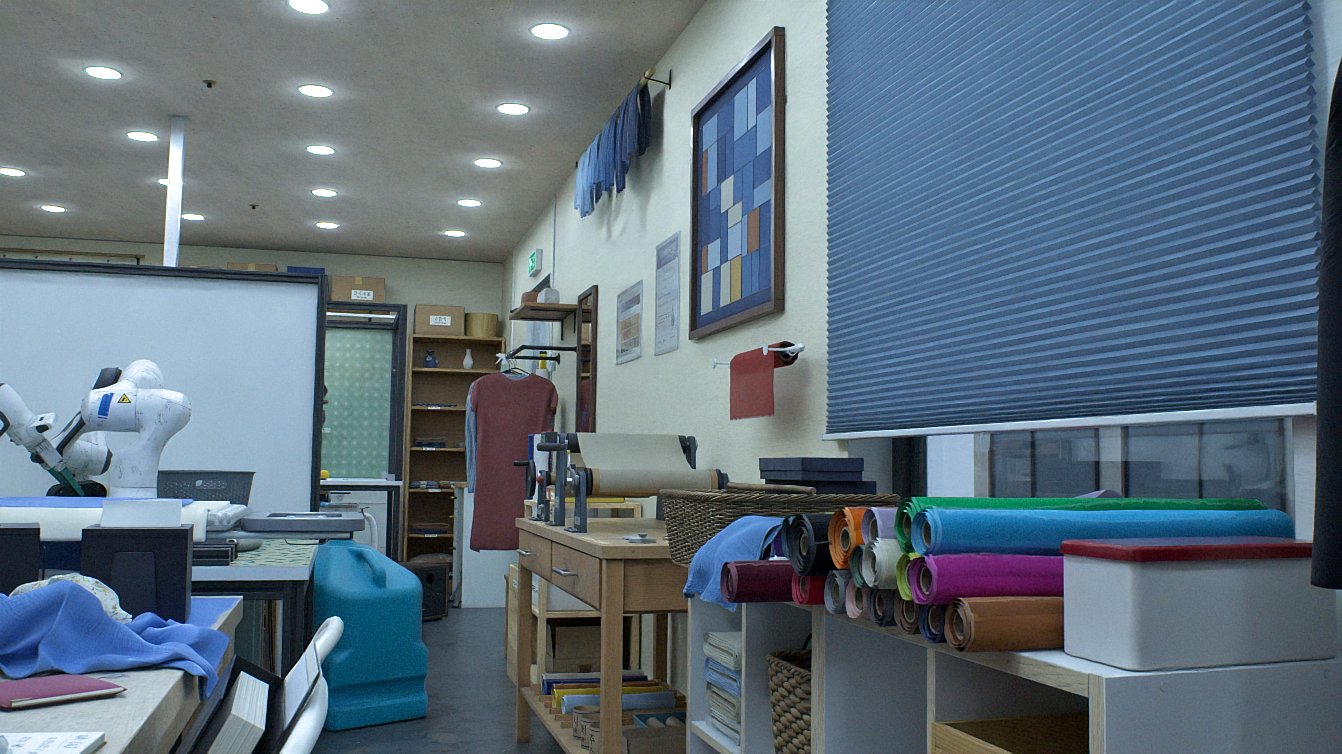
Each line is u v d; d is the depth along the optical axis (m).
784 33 3.272
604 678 2.689
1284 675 1.258
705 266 3.903
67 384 3.546
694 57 4.160
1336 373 1.064
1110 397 1.763
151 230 8.139
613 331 5.295
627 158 4.624
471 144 5.897
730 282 3.637
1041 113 1.972
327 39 4.431
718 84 3.758
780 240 3.219
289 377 3.740
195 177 6.605
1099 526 1.468
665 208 4.480
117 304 3.605
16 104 5.228
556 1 4.056
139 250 8.556
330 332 6.776
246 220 7.787
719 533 2.135
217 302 3.693
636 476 3.308
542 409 6.265
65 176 6.581
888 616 1.547
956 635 1.369
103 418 2.719
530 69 4.765
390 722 4.242
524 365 7.968
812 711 1.933
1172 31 1.645
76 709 1.097
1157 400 1.657
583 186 5.425
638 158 4.939
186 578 1.687
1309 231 1.399
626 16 4.188
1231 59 1.534
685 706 3.694
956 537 1.409
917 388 2.384
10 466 3.481
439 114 5.391
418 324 8.791
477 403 6.163
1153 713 1.205
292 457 3.724
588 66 4.723
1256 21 1.491
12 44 4.460
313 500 3.704
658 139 4.620
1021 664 1.340
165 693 1.190
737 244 3.582
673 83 4.428
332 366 6.764
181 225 7.961
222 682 1.036
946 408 2.267
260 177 6.602
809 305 3.035
